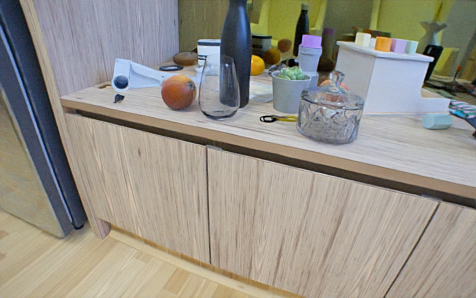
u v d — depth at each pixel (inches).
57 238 34.16
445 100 25.66
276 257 23.81
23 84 24.53
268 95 27.61
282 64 34.79
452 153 18.49
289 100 22.59
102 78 29.48
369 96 23.36
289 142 18.47
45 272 29.45
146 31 34.48
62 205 31.35
